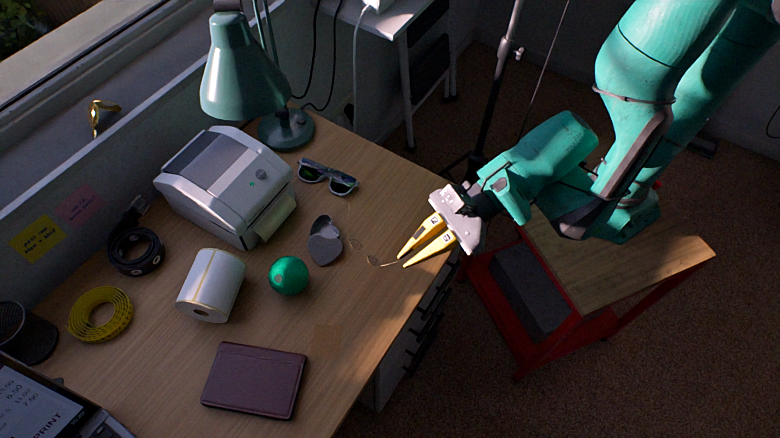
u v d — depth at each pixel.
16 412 0.657
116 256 0.889
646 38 0.586
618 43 0.617
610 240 1.109
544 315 1.390
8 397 0.643
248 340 0.840
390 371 1.178
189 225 0.966
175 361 0.818
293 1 1.103
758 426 1.469
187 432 0.758
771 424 1.472
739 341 1.614
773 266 1.770
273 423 0.767
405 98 1.806
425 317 0.962
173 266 0.916
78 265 0.967
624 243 1.108
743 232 1.849
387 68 1.772
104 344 0.833
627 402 1.502
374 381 1.150
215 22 0.562
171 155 1.043
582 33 2.129
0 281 0.835
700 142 2.043
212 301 0.790
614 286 1.049
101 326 0.831
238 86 0.589
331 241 0.918
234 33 0.567
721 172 2.009
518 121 2.153
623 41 0.610
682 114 0.773
